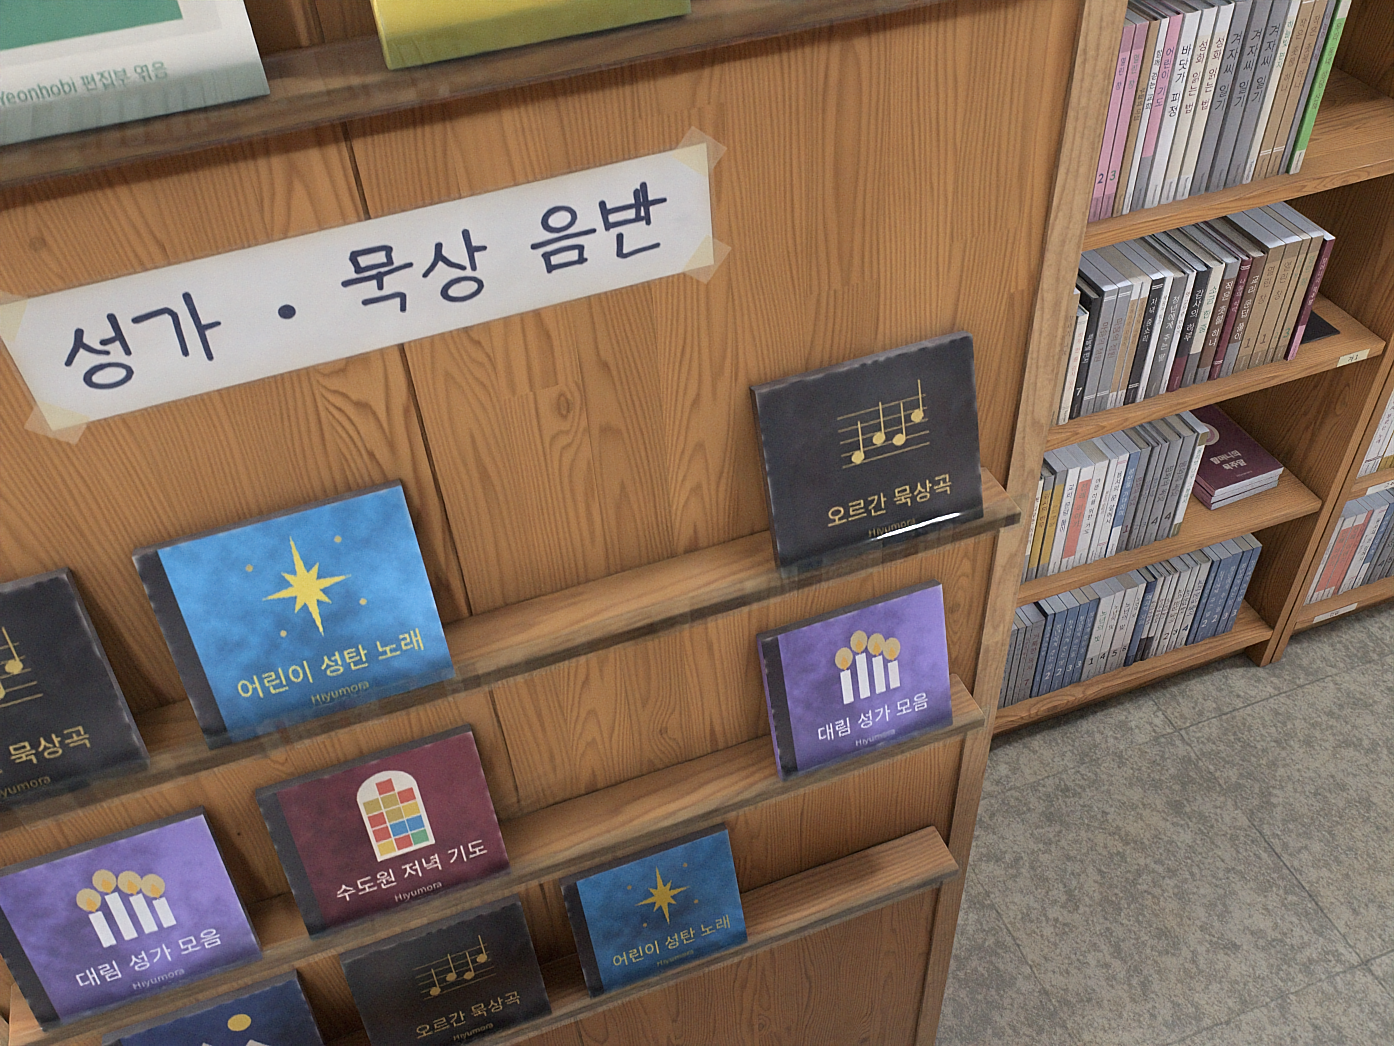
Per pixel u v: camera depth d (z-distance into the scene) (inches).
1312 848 77.16
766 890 44.11
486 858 34.63
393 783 32.82
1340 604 86.03
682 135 24.35
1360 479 77.88
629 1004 46.66
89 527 25.40
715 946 42.19
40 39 17.94
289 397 25.07
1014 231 28.87
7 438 23.54
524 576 30.54
